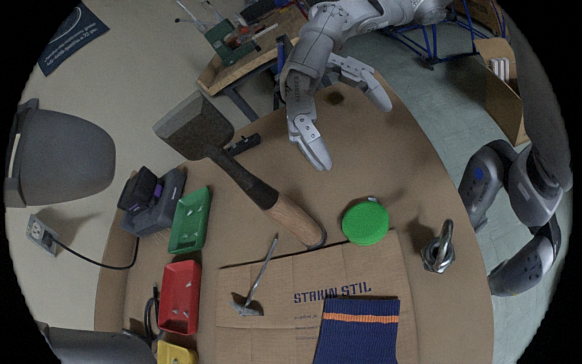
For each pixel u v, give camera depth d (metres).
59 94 0.322
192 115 0.109
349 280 0.202
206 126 0.116
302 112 0.196
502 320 0.473
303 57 0.189
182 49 0.950
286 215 0.183
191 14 1.052
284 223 0.189
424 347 0.133
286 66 0.193
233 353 0.213
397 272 0.182
